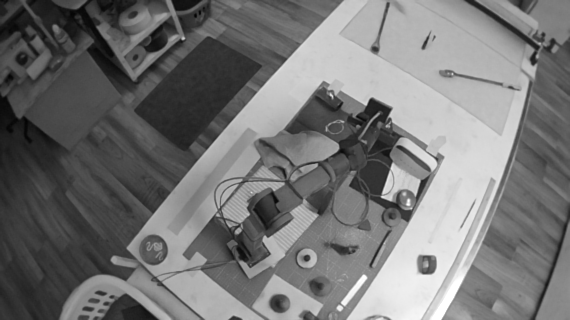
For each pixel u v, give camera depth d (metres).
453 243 1.114
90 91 2.153
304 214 1.178
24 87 1.741
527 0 2.514
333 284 1.080
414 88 1.375
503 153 1.244
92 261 1.997
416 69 1.412
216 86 2.491
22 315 1.809
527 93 1.361
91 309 1.863
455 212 1.159
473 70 1.411
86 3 1.618
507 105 1.334
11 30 1.990
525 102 1.341
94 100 2.240
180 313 1.168
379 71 1.412
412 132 1.293
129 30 2.157
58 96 1.917
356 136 0.829
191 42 2.683
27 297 1.867
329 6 2.801
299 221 1.169
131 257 2.012
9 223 2.095
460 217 1.150
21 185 2.224
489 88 1.371
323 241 1.140
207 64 2.576
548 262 1.853
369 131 0.878
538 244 1.916
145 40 2.330
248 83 2.495
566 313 1.397
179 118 2.395
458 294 1.845
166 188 2.194
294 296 1.069
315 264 1.110
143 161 2.275
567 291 1.497
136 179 2.224
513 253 1.913
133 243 1.152
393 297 1.053
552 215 1.990
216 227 1.169
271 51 2.609
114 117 2.427
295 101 1.362
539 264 1.857
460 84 1.379
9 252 2.000
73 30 1.806
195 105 2.432
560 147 2.209
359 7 1.571
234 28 2.724
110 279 0.973
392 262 1.102
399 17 1.541
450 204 1.171
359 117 0.938
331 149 1.269
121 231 2.081
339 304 1.049
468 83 1.382
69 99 2.020
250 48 2.629
